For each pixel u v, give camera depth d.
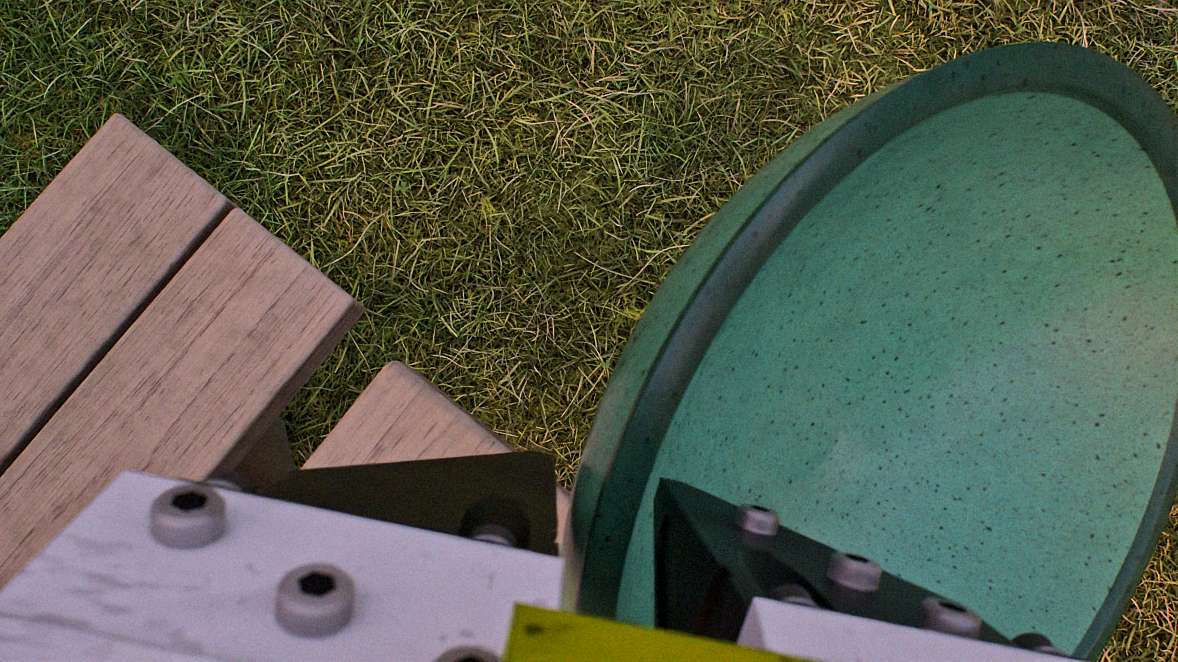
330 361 1.056
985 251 0.194
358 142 1.102
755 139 1.090
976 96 0.133
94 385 0.610
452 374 1.052
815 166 0.119
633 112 1.074
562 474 1.024
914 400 0.216
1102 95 0.150
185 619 0.064
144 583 0.066
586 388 1.048
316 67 1.125
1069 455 0.218
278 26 1.136
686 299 0.118
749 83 1.116
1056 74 0.141
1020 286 0.201
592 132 1.106
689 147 1.101
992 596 0.221
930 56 1.111
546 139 1.104
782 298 0.177
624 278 1.070
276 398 0.615
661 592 0.128
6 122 1.096
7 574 0.587
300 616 0.064
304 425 1.028
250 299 0.620
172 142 1.084
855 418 0.212
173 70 1.122
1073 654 0.213
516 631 0.055
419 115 1.112
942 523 0.223
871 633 0.080
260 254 0.626
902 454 0.219
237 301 0.620
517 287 1.071
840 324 0.196
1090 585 0.216
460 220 1.083
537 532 0.093
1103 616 0.214
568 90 1.116
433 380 1.051
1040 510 0.221
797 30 1.129
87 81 1.124
